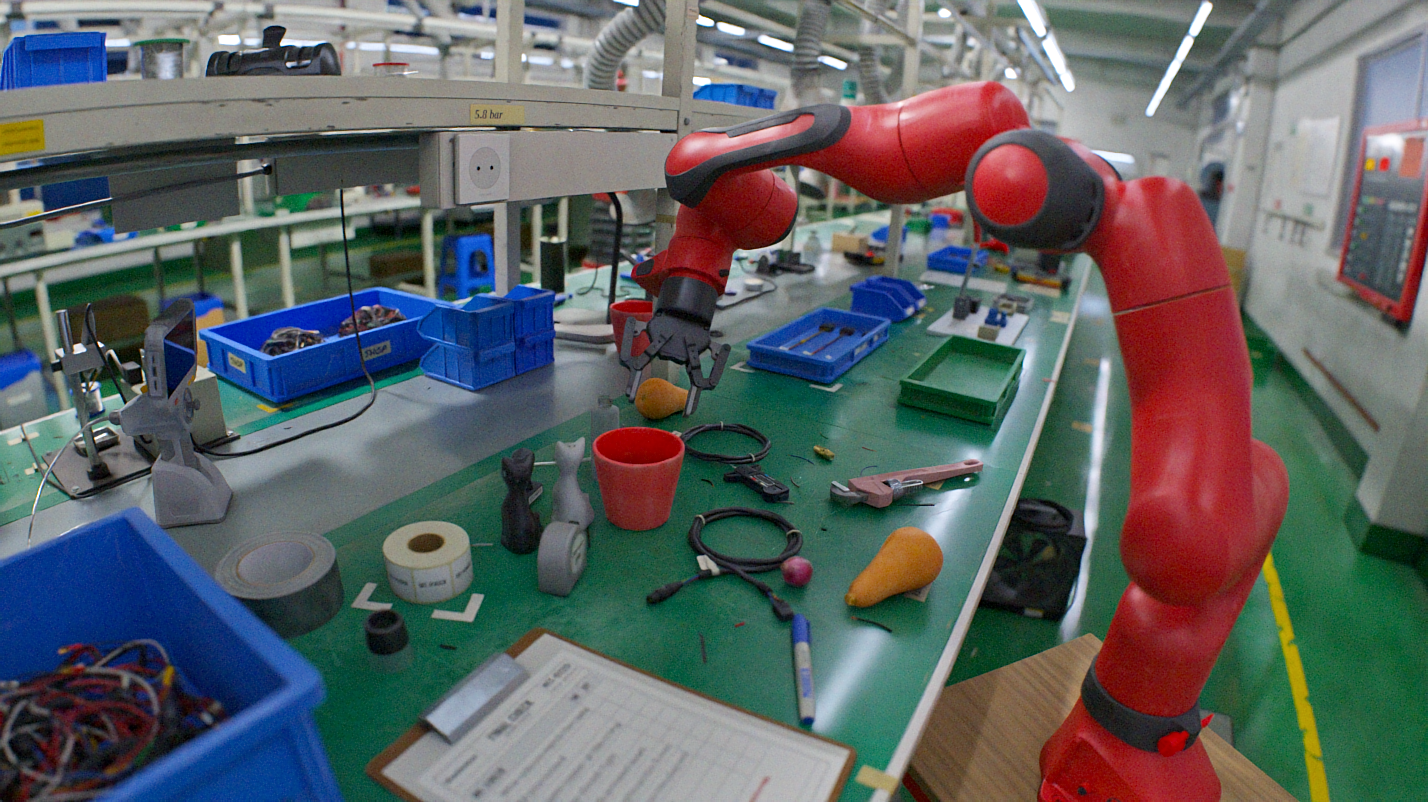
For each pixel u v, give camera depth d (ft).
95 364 2.588
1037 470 9.564
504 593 2.340
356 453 3.230
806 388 4.430
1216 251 1.680
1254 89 20.111
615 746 1.737
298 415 3.582
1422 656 5.352
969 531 2.885
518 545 2.541
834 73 54.548
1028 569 6.291
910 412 4.143
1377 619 6.039
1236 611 1.809
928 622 2.309
